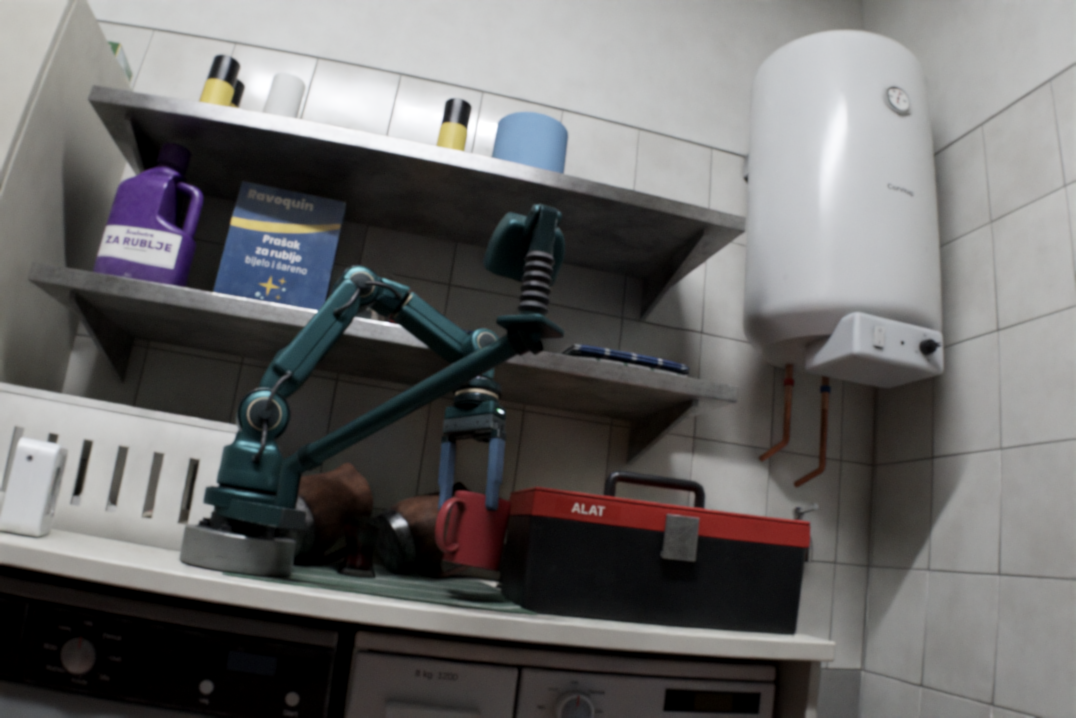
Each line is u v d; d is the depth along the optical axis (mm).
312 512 1114
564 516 947
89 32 1189
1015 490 1297
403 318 1063
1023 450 1295
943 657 1389
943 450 1516
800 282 1403
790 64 1544
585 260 1634
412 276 1592
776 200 1499
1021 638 1209
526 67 1765
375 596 867
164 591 768
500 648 922
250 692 824
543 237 808
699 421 1671
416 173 1319
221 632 842
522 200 1378
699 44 1900
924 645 1453
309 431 1478
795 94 1516
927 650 1438
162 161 1234
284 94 1462
